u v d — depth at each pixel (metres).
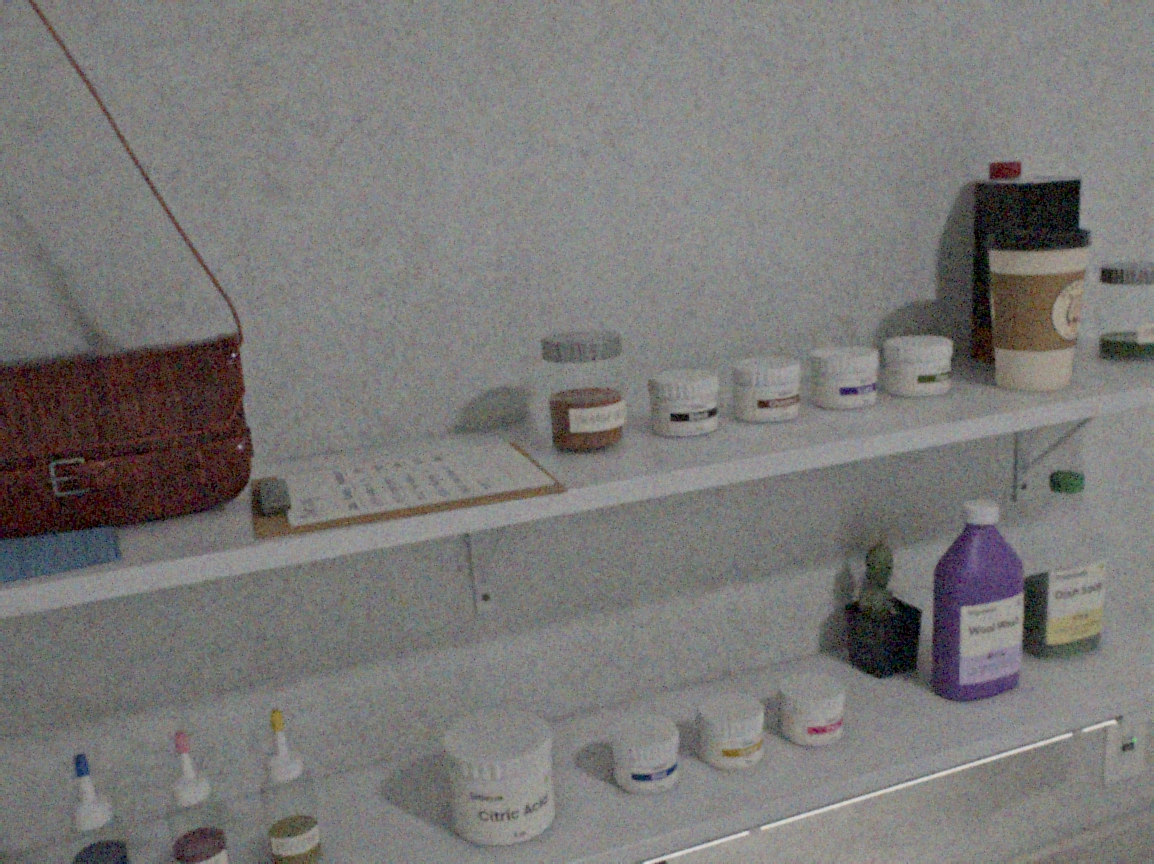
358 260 0.990
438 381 1.040
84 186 0.899
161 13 0.892
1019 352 1.052
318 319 0.988
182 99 0.911
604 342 0.927
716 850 1.280
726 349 1.143
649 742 1.004
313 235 0.971
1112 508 1.389
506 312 1.050
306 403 1.001
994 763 1.411
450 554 1.082
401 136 0.980
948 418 0.981
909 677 1.195
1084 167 1.258
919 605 1.310
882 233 1.181
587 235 1.062
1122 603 1.432
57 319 0.913
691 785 1.021
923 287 1.215
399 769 1.084
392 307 1.010
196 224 0.935
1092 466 1.362
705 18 1.058
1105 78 1.242
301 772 0.929
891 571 1.200
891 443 0.947
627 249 1.080
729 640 1.223
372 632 1.071
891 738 1.077
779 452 0.911
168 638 1.002
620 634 1.171
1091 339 1.289
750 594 1.220
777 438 0.954
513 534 1.102
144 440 0.807
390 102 0.970
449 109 0.990
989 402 1.027
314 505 0.838
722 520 1.186
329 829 0.993
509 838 0.948
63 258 0.904
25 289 0.899
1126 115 1.264
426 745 1.118
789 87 1.105
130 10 0.883
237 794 1.057
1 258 0.888
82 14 0.872
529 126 1.019
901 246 1.193
